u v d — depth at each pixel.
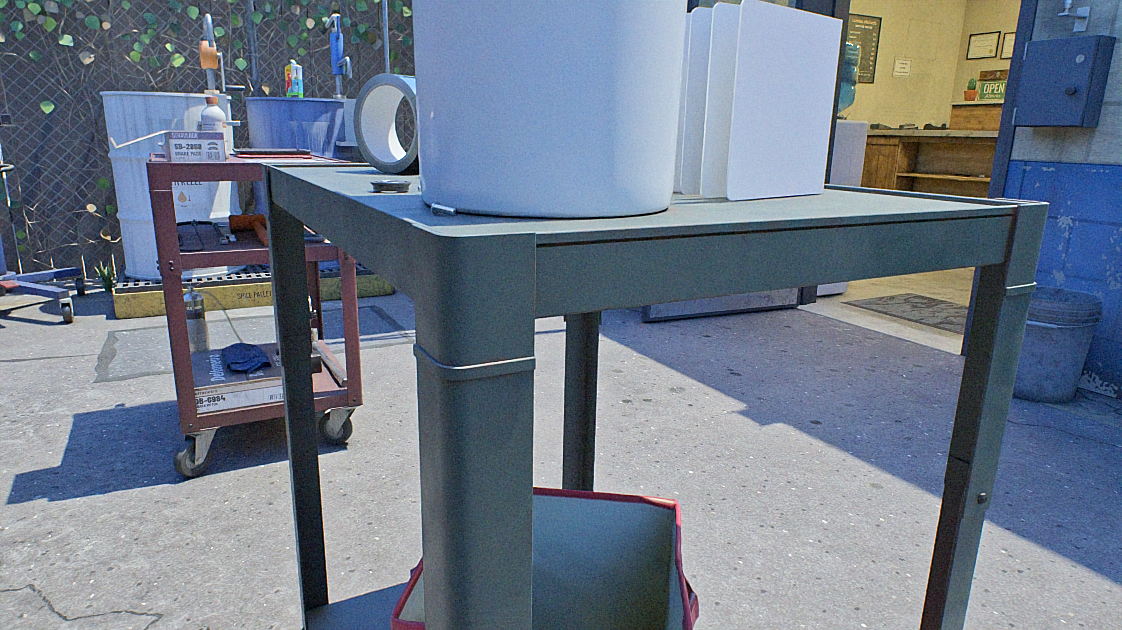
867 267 0.475
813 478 1.906
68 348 2.874
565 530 0.905
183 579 1.432
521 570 0.389
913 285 4.418
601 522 0.896
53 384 2.478
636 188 0.456
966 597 0.644
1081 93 2.427
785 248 0.435
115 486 1.793
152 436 2.083
